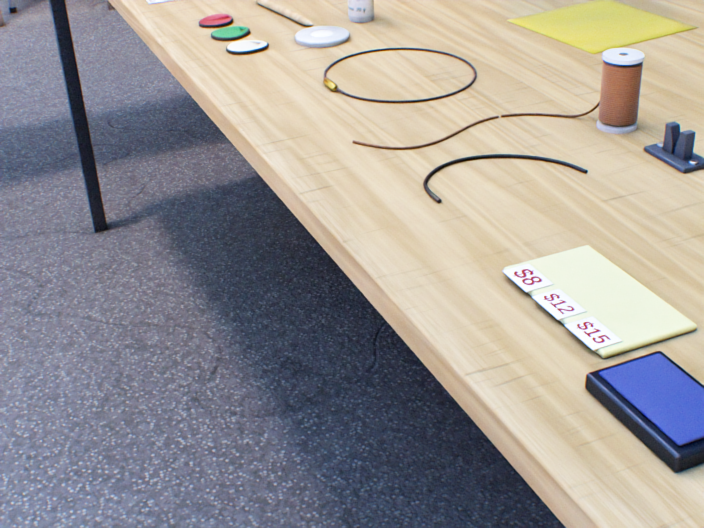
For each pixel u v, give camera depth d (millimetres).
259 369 1861
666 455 449
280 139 791
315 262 2191
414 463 1621
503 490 1559
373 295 611
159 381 1843
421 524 1505
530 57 929
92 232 2359
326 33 994
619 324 542
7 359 1926
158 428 1727
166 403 1786
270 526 1515
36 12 3994
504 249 626
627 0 1071
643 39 956
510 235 641
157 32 1049
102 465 1651
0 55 3542
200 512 1548
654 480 444
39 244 2320
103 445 1695
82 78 3294
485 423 504
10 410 1789
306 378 1831
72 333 1994
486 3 1085
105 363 1900
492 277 598
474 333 548
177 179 2590
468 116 814
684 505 430
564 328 548
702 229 636
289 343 1929
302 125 813
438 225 657
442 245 634
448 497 1551
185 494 1584
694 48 930
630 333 535
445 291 587
